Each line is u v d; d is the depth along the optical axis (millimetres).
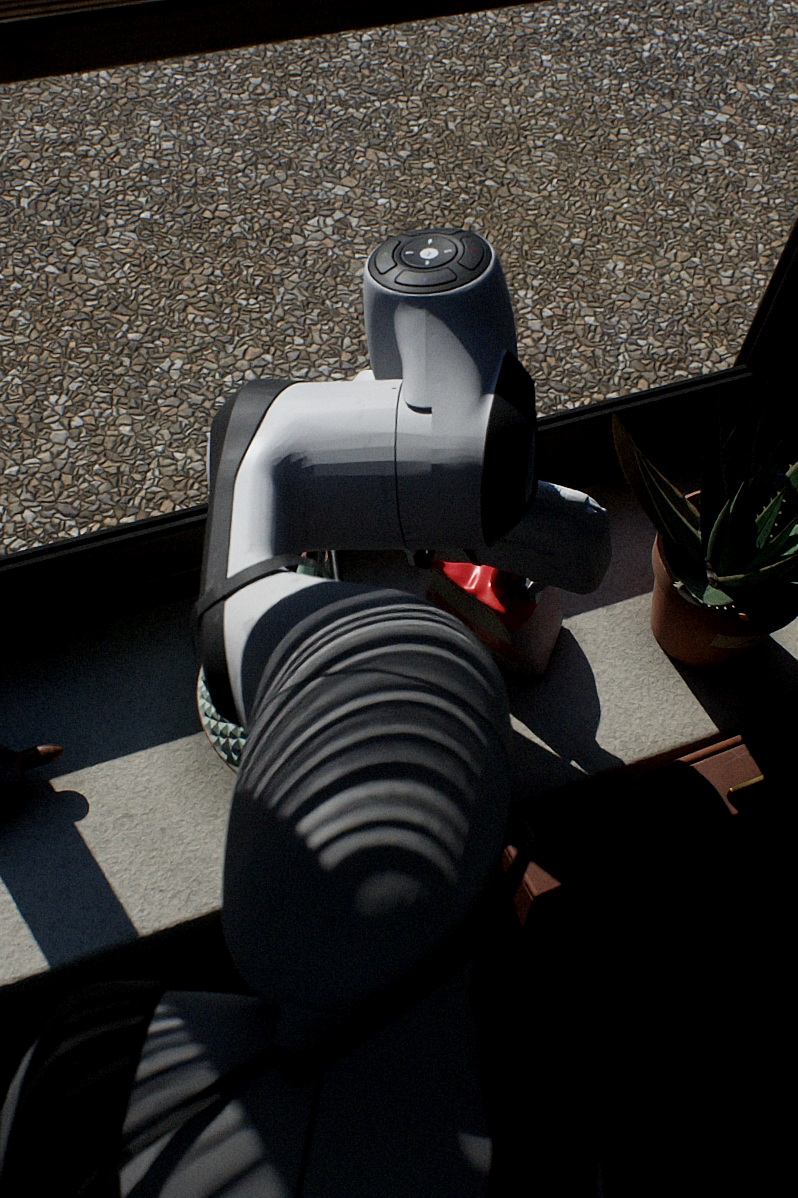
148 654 1037
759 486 1005
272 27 609
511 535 936
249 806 508
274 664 574
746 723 1060
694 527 1044
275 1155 463
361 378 930
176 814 965
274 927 473
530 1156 473
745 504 1016
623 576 1127
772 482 1000
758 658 1095
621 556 1139
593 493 1175
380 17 628
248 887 481
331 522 757
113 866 938
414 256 767
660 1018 1150
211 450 758
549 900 1068
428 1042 487
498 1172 467
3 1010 982
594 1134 500
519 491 752
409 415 742
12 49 568
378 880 469
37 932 907
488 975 1051
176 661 1036
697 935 1193
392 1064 483
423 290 747
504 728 561
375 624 566
